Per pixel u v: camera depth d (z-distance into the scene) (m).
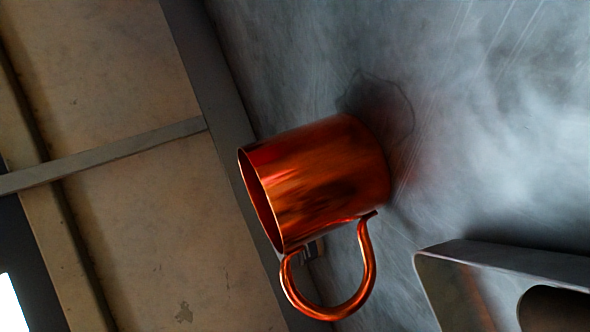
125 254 0.568
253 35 0.390
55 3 0.585
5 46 0.556
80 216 0.556
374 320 0.359
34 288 0.516
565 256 0.116
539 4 0.102
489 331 0.174
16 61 0.558
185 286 0.588
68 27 0.586
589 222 0.112
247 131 0.596
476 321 0.176
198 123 0.566
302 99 0.318
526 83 0.114
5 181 0.479
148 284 0.572
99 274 0.553
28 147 0.517
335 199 0.203
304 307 0.207
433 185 0.181
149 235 0.582
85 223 0.557
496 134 0.132
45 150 0.548
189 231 0.602
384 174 0.214
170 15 0.581
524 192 0.130
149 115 0.606
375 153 0.212
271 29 0.327
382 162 0.212
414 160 0.189
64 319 0.521
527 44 0.109
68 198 0.554
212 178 0.625
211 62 0.592
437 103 0.156
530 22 0.106
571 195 0.114
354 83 0.219
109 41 0.602
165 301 0.576
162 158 0.604
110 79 0.595
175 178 0.606
